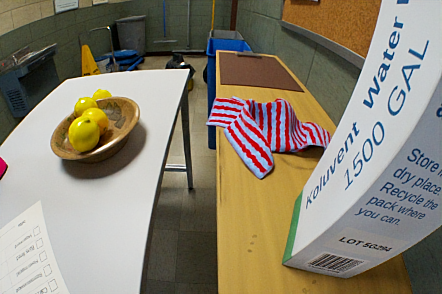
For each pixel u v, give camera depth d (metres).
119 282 0.190
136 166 0.343
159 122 0.449
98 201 0.277
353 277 0.147
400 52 0.055
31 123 0.426
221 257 0.171
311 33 0.400
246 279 0.155
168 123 0.447
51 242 0.203
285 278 0.155
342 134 0.127
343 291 0.137
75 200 0.270
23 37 0.855
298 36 0.510
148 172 0.335
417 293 0.101
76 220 0.243
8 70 0.685
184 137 0.925
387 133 0.064
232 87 0.446
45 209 0.241
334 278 0.149
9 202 0.223
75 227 0.234
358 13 0.224
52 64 1.117
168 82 0.622
